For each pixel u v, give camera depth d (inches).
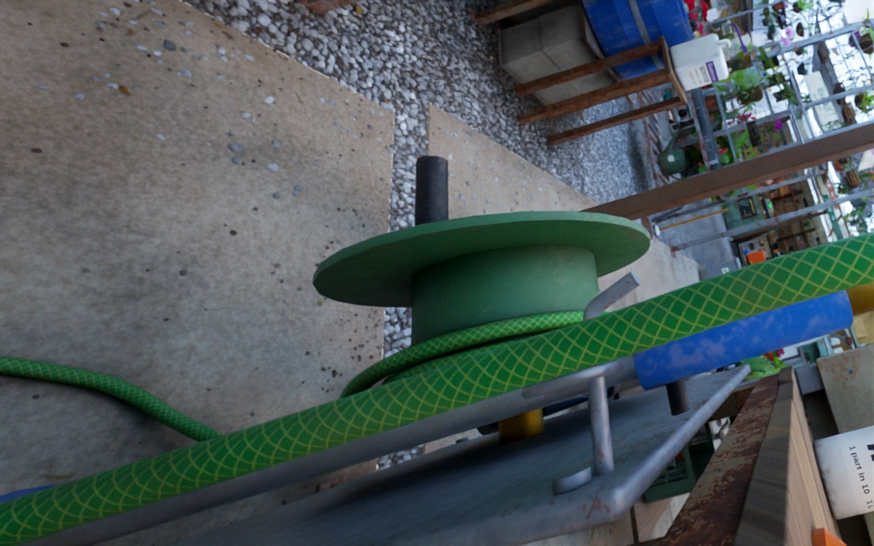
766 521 6.16
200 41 28.30
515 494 7.44
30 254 19.45
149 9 26.17
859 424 25.26
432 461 17.79
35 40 21.41
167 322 23.07
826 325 8.62
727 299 5.33
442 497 9.05
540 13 74.79
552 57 67.78
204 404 23.56
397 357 14.45
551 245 17.76
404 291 18.56
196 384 23.48
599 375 7.16
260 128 30.34
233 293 26.19
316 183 33.10
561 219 15.41
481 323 15.30
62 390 19.24
